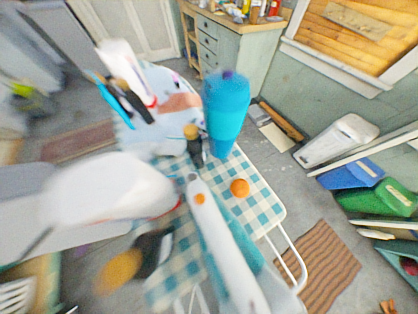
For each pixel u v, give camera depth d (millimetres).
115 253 898
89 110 1677
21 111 1502
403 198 790
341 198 1078
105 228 721
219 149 272
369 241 976
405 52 640
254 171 317
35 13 1244
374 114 847
